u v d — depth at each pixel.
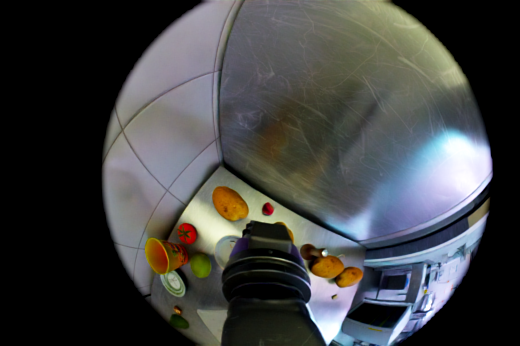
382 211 0.247
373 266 1.215
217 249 0.218
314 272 0.274
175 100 0.103
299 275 0.059
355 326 0.477
